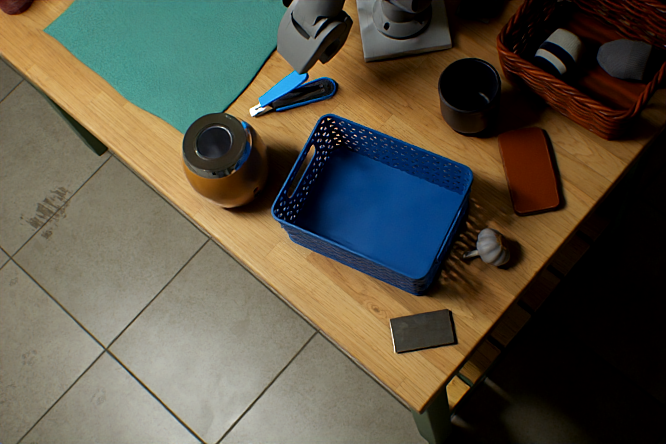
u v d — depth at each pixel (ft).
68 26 5.925
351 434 7.768
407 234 5.142
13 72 9.455
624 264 7.955
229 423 7.934
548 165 5.146
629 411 7.538
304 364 8.023
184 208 5.402
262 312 8.234
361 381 7.908
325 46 4.939
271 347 8.114
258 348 8.126
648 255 7.954
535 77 5.031
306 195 5.272
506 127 5.307
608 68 5.179
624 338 7.743
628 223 8.073
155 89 5.684
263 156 5.079
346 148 5.365
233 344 8.168
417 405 4.838
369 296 5.072
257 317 8.224
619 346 7.726
